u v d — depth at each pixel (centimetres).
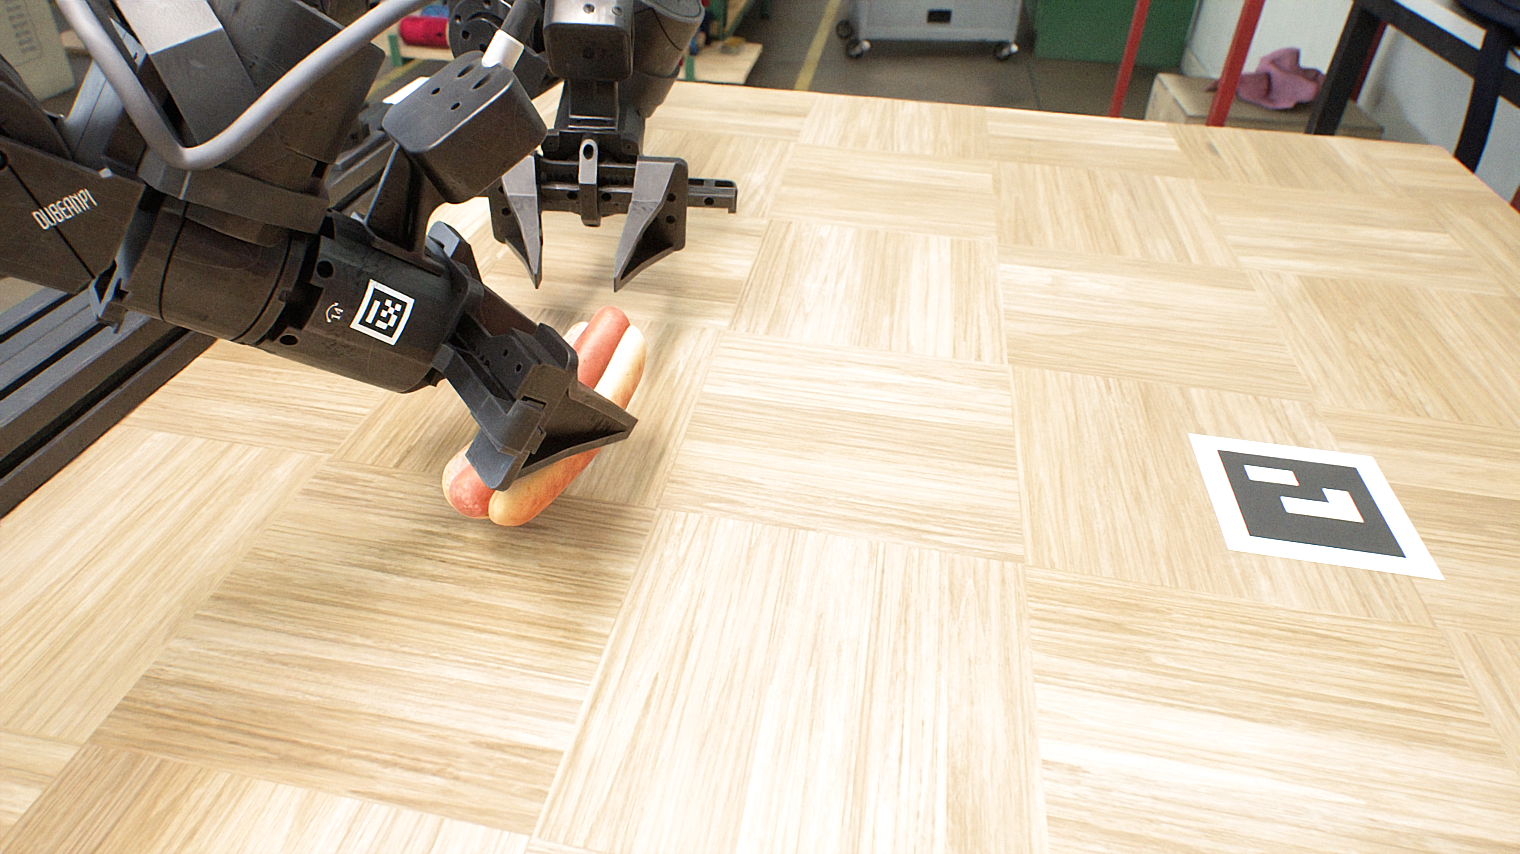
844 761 35.6
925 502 47.7
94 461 48.7
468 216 73.7
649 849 32.7
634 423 43.2
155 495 46.7
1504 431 53.8
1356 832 33.8
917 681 38.7
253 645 39.4
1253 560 44.9
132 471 48.2
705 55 304.8
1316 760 36.2
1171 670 39.5
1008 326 62.0
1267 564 44.7
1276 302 65.5
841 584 43.0
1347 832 33.8
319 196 32.3
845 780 35.0
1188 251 71.7
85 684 37.6
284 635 39.8
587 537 45.1
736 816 33.7
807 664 39.3
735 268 67.7
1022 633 40.9
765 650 39.8
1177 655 40.1
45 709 36.6
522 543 44.6
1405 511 48.0
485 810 33.7
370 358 35.5
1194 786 35.1
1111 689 38.6
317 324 33.6
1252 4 154.6
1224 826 33.9
